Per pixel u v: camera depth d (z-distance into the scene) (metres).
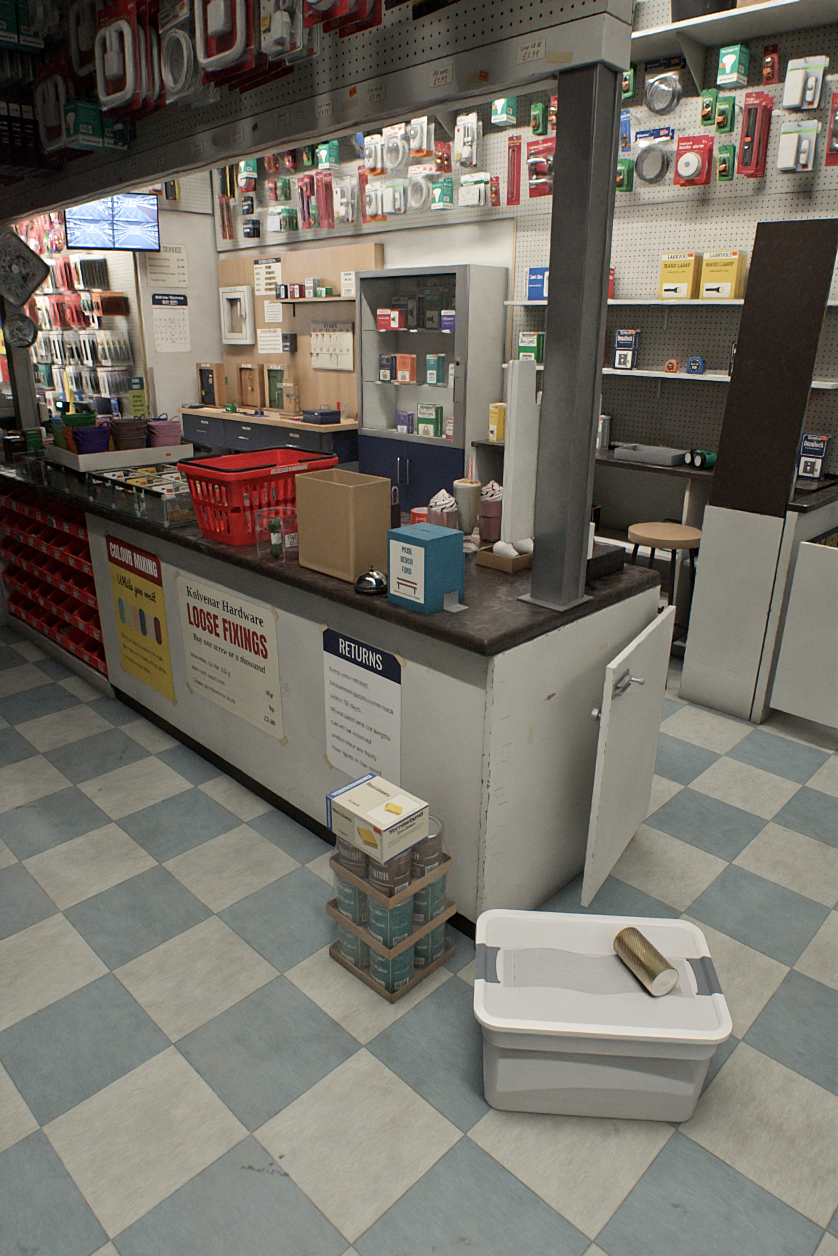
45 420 4.054
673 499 3.873
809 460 3.294
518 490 1.772
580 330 1.622
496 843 1.886
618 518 4.120
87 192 2.887
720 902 2.153
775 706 3.046
